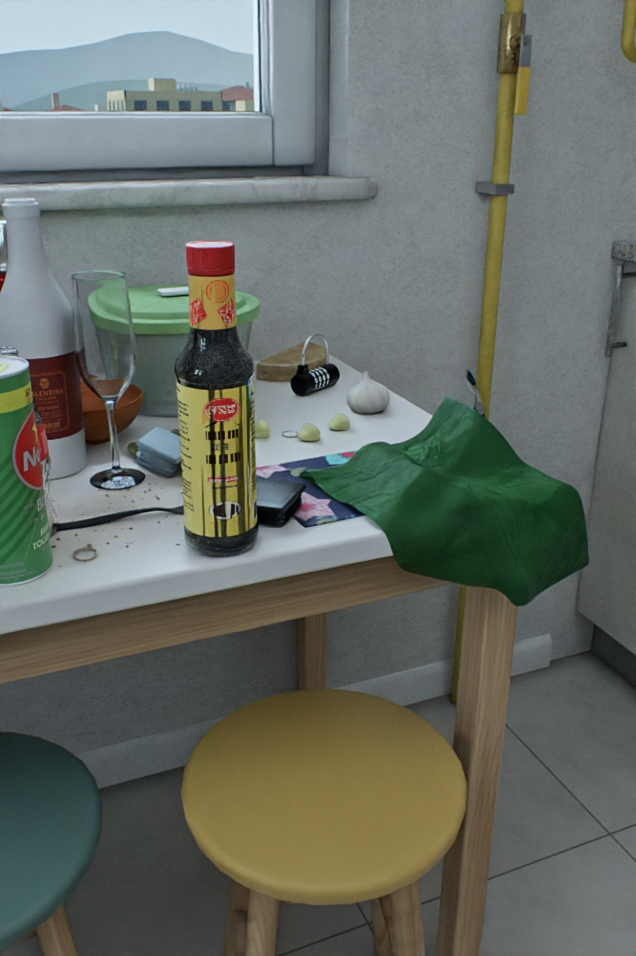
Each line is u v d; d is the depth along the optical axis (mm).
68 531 811
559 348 1607
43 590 711
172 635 808
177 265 1277
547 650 1870
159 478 928
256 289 1338
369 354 1456
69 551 774
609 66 1436
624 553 1702
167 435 948
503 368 1574
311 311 1387
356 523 829
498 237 1405
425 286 1451
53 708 1465
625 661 1837
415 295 1450
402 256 1414
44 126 1185
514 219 1471
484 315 1459
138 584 730
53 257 1206
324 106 1342
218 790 908
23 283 851
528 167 1446
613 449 1687
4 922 758
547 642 1864
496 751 1028
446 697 1788
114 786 1548
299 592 847
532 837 1443
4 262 1001
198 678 1559
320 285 1377
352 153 1319
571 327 1601
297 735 987
